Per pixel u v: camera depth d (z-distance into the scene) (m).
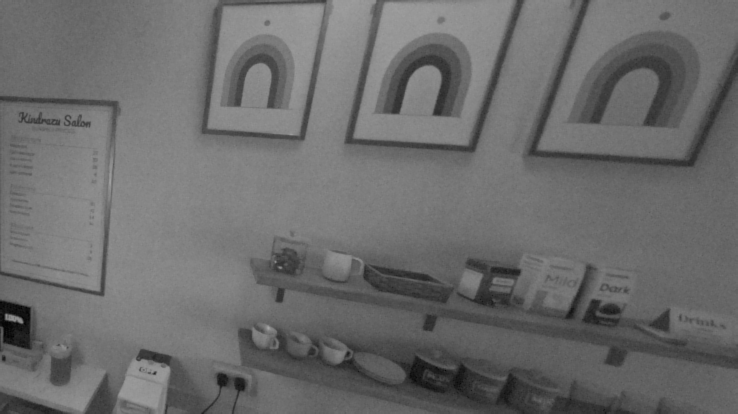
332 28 0.897
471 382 0.857
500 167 0.853
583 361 0.882
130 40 1.053
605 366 0.871
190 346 1.201
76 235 1.232
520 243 0.871
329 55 0.910
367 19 0.871
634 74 0.744
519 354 0.920
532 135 0.813
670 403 0.848
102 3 1.055
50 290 1.329
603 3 0.737
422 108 0.865
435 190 0.901
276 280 0.876
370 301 0.821
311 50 0.910
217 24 0.958
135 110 1.091
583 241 0.834
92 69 1.106
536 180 0.837
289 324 1.084
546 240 0.855
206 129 1.024
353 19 0.880
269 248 1.055
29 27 1.140
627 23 0.732
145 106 1.080
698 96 0.723
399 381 0.872
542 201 0.842
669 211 0.780
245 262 1.086
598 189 0.808
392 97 0.878
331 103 0.931
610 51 0.748
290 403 1.135
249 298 1.105
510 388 0.855
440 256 0.928
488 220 0.881
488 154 0.854
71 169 1.185
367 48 0.870
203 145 1.052
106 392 1.348
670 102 0.737
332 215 0.985
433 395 0.858
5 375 1.237
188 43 1.006
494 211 0.874
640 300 0.825
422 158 0.896
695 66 0.716
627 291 0.739
